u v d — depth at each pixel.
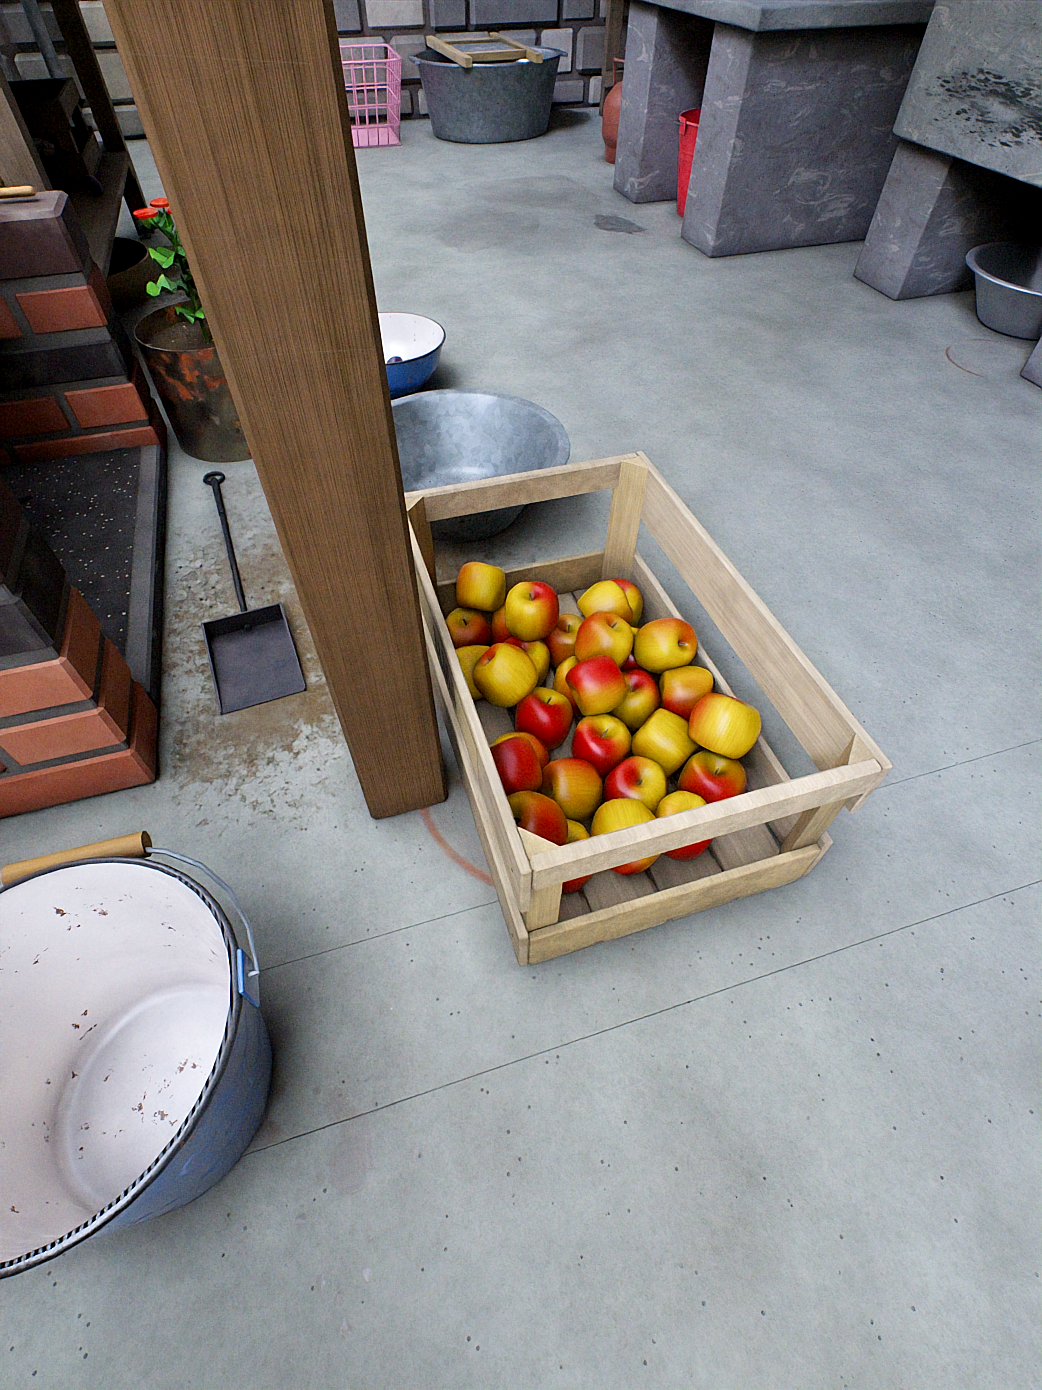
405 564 0.507
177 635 0.954
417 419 1.155
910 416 1.336
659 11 1.861
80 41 1.701
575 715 0.861
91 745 0.718
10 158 1.044
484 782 0.576
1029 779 0.799
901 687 0.890
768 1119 0.581
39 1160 0.534
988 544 1.080
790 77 1.623
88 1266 0.520
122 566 0.984
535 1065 0.608
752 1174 0.557
